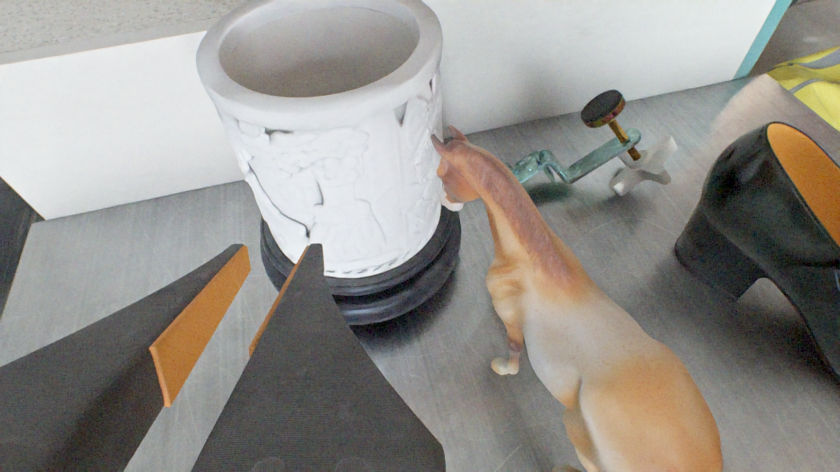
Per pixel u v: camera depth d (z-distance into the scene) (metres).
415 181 0.261
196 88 0.356
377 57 0.292
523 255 0.215
